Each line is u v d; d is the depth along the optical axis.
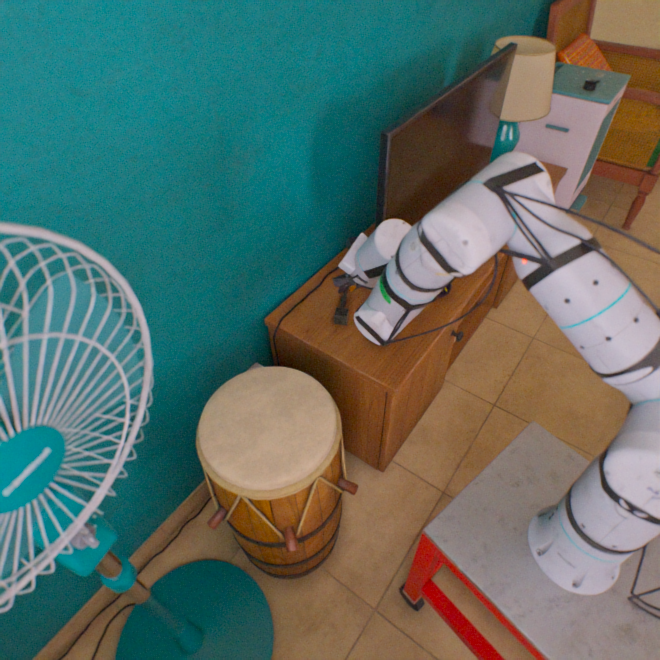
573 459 1.008
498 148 1.744
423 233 0.634
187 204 0.928
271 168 1.085
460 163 1.420
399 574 1.318
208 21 0.797
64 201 0.727
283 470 0.896
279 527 1.014
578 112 1.801
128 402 0.546
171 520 1.365
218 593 1.267
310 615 1.253
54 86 0.648
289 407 0.995
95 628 1.241
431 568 1.029
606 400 1.703
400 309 0.864
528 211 0.608
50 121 0.663
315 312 1.303
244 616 1.230
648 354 0.599
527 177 0.624
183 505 1.385
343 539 1.386
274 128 1.038
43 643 1.137
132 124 0.764
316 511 1.036
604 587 0.829
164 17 0.733
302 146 1.144
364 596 1.281
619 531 0.685
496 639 1.208
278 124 1.043
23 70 0.611
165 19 0.735
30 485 0.444
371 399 1.223
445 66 1.585
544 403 1.699
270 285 1.284
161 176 0.851
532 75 1.514
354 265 1.103
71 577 1.118
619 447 0.600
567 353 1.857
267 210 1.138
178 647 1.172
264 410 0.991
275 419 0.975
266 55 0.932
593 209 2.550
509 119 1.593
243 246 1.121
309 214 1.293
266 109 0.994
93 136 0.721
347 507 1.451
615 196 2.634
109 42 0.682
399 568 1.331
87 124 0.706
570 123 1.840
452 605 1.080
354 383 1.226
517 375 1.788
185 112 0.836
